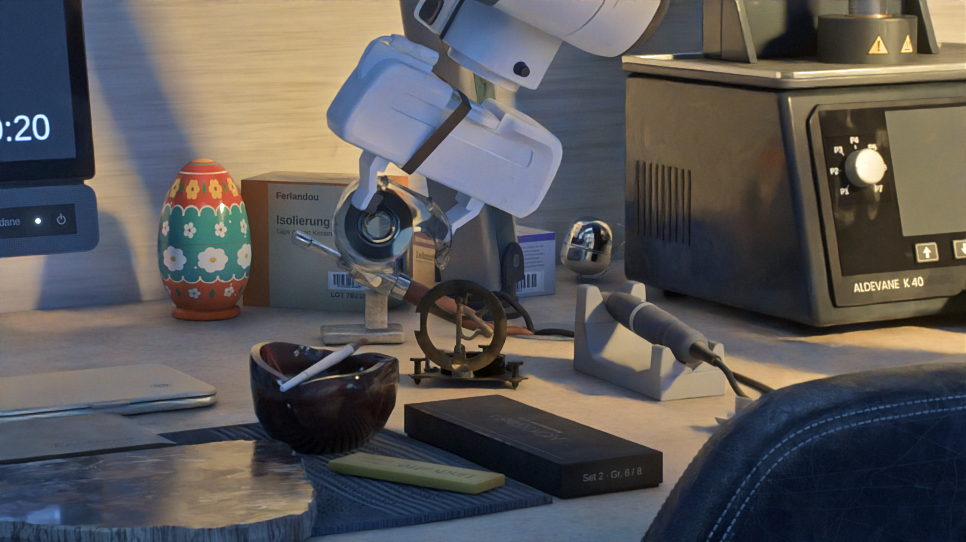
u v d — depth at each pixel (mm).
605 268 2636
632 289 2161
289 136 2594
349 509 1680
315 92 2601
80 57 2258
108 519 1582
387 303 2303
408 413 1908
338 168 2624
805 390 1491
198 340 2319
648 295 2552
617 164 2779
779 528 1474
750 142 2357
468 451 1829
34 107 2237
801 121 2316
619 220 2789
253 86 2569
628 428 1941
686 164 2450
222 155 2562
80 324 2406
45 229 2240
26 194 2235
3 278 2473
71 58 2253
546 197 2743
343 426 1823
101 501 1628
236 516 1587
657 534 1503
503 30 2047
